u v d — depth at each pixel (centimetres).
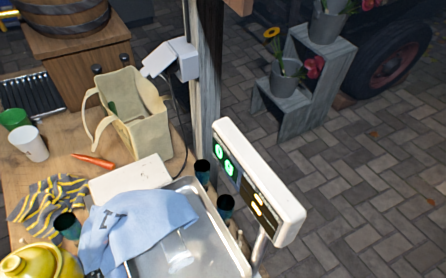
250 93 259.8
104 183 90.3
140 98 110.8
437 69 278.6
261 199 50.0
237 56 292.8
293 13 208.5
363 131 233.1
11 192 100.9
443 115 243.9
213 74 79.1
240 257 74.9
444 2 348.1
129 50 115.5
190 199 87.2
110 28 111.0
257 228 182.5
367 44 216.4
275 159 215.2
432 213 192.2
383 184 204.0
